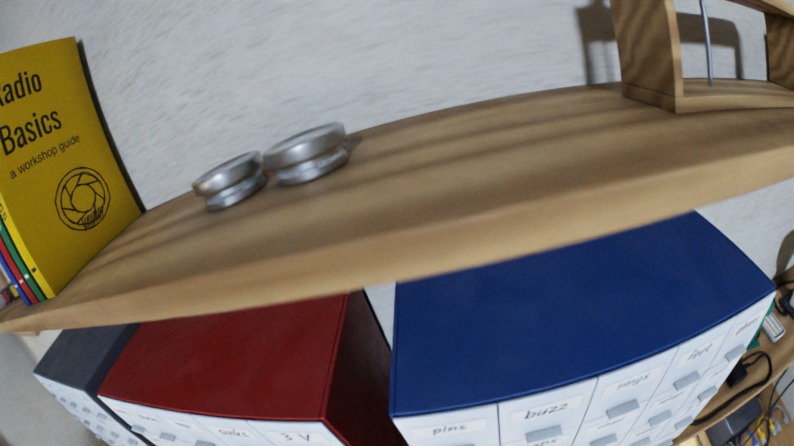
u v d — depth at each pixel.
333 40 0.229
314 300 0.310
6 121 0.117
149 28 0.209
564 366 0.177
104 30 0.199
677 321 0.164
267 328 0.290
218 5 0.206
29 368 0.706
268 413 0.204
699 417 0.270
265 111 0.261
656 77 0.135
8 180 0.127
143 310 0.129
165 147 0.276
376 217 0.114
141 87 0.240
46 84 0.160
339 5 0.213
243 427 0.209
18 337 0.651
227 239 0.139
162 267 0.137
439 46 0.230
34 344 0.625
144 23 0.205
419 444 0.204
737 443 0.339
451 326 0.236
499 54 0.230
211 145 0.276
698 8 0.168
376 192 0.134
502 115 0.192
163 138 0.271
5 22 0.133
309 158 0.169
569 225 0.097
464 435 0.195
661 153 0.097
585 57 0.223
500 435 0.197
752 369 0.263
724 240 0.197
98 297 0.133
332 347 0.250
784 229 0.289
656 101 0.144
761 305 0.136
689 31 0.186
